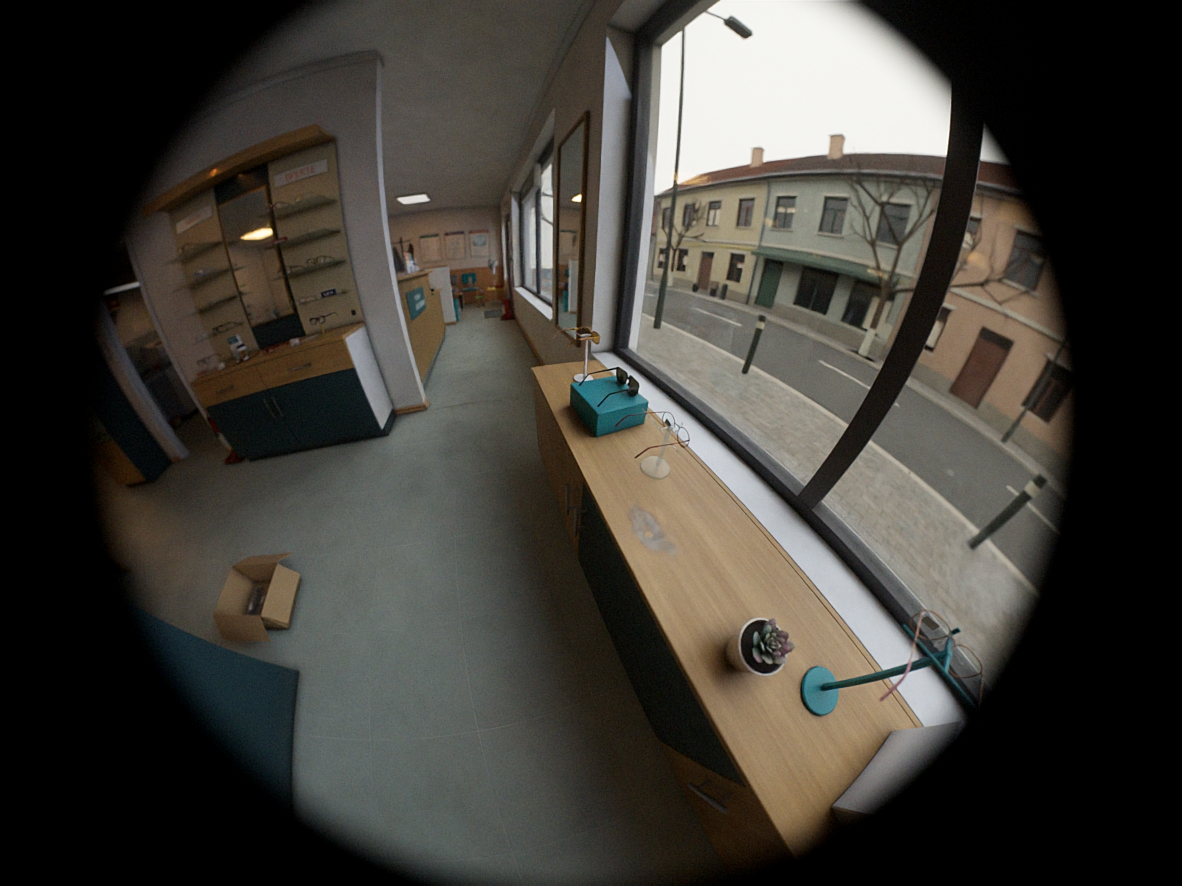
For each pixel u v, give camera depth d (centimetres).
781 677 22.4
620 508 54.2
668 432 78.2
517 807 24.3
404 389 175.7
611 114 68.4
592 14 41.6
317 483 115.2
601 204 92.6
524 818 21.7
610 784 31.4
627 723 47.6
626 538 47.9
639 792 28.7
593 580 74.5
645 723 47.2
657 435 76.7
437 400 204.0
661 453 69.8
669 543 46.6
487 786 28.6
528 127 168.1
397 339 154.2
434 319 284.3
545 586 89.3
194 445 110.5
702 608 35.0
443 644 65.0
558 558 100.1
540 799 27.1
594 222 99.9
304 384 111.5
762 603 33.9
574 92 80.4
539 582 90.5
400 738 34.6
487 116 141.7
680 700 28.5
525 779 32.0
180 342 64.2
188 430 125.2
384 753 28.9
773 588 35.9
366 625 63.0
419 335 214.0
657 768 34.5
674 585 39.1
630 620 47.4
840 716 13.7
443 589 82.9
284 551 75.1
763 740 15.2
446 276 378.5
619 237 104.0
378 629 63.2
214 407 81.6
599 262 108.4
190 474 84.5
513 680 58.6
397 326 149.5
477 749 37.9
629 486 59.6
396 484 125.4
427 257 518.0
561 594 86.8
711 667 26.4
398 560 89.3
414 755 31.5
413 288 199.3
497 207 510.8
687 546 45.8
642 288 123.2
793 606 32.0
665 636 32.0
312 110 48.6
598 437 75.1
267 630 43.9
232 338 85.2
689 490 58.4
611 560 53.5
